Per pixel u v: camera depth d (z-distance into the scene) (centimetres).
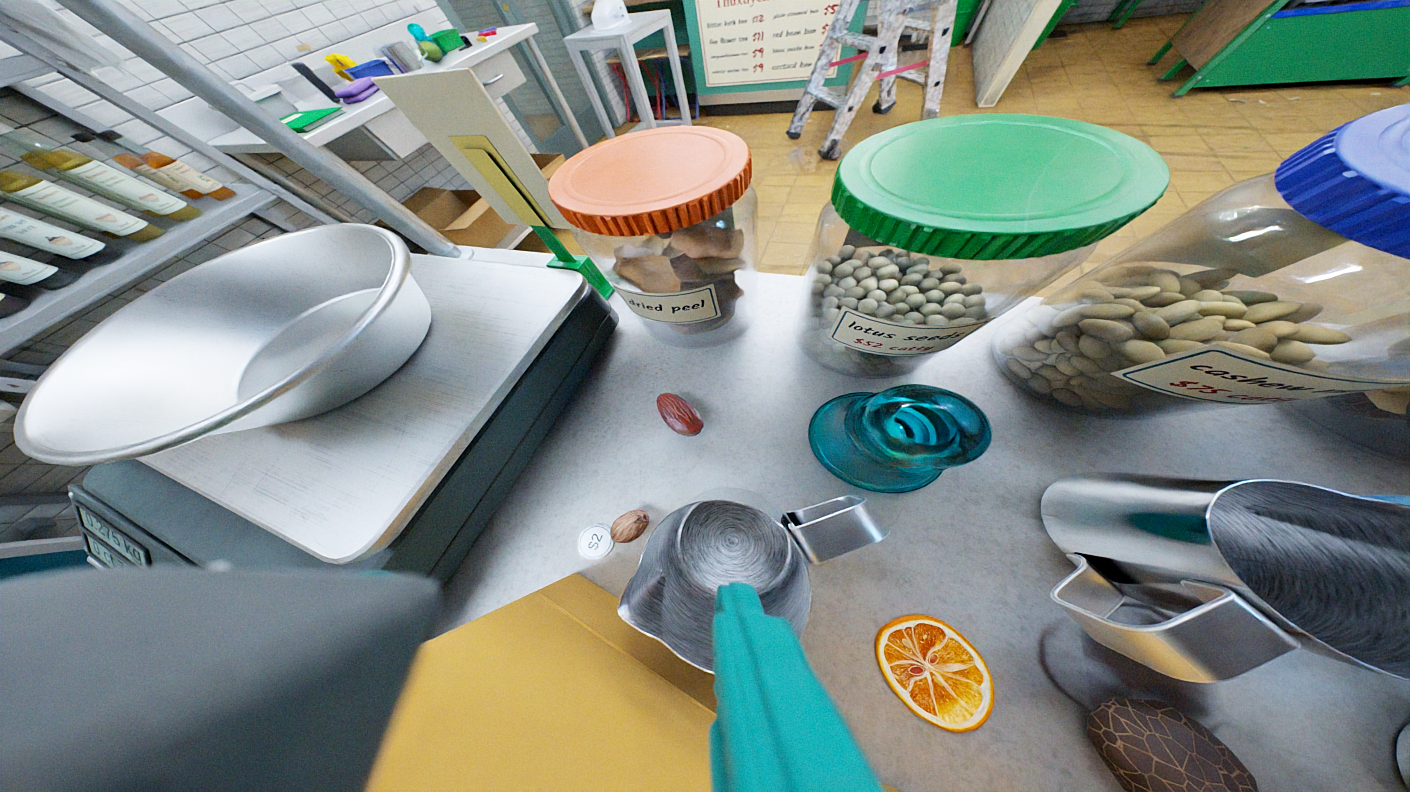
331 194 123.9
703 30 194.9
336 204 125.8
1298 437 19.1
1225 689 14.4
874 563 18.8
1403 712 13.4
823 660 16.8
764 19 183.3
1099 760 13.9
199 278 22.0
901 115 203.8
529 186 23.5
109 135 70.8
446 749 8.6
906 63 247.2
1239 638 10.4
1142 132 159.3
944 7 135.1
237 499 17.4
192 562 18.0
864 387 24.8
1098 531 15.3
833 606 18.0
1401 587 11.9
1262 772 13.1
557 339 23.4
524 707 10.5
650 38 225.8
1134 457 19.8
